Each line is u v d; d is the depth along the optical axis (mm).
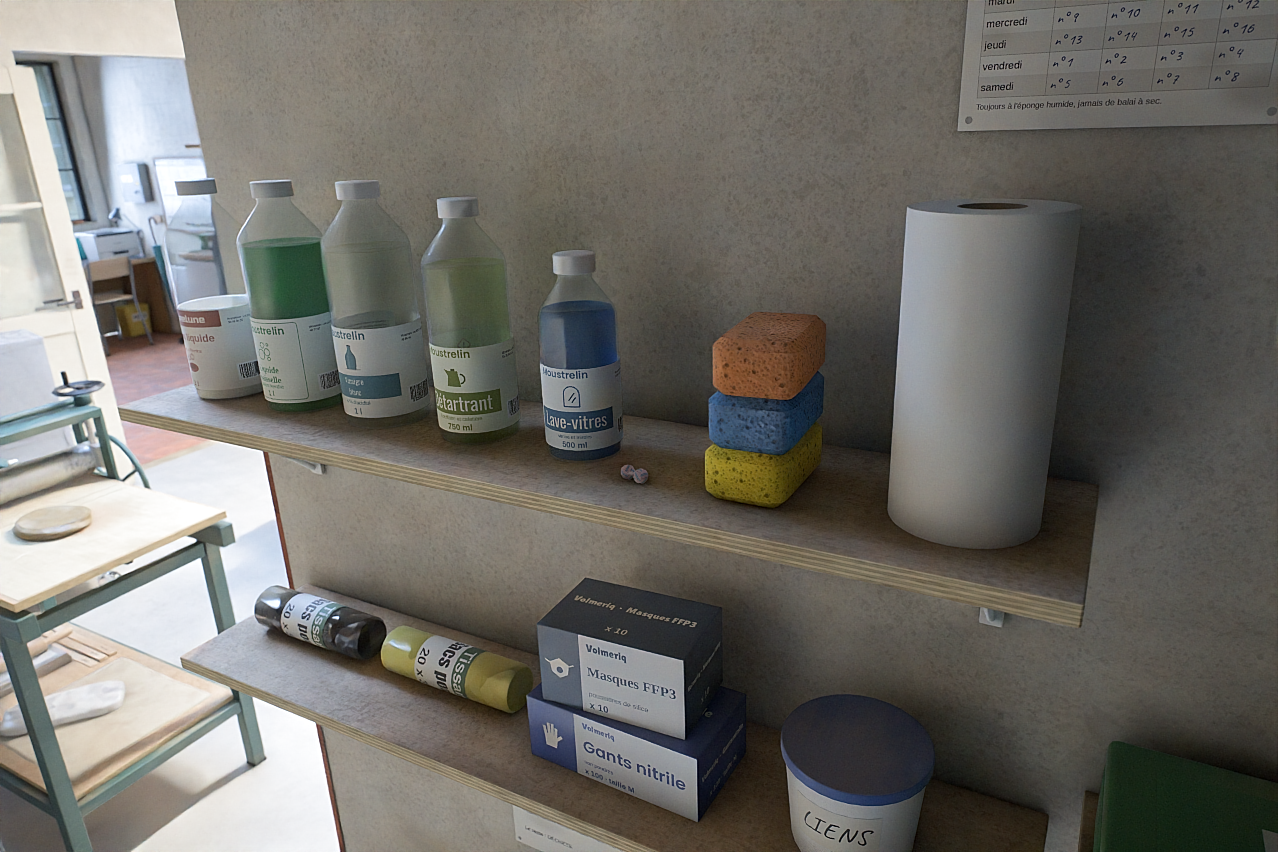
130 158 7832
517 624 1098
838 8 696
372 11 913
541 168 874
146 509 2320
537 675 1051
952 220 549
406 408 894
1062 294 561
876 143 714
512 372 842
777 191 766
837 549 615
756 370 645
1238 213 612
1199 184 617
